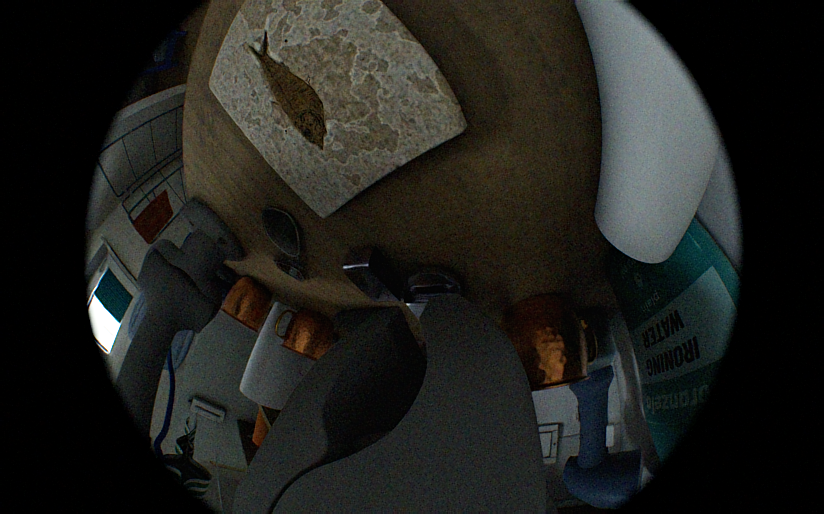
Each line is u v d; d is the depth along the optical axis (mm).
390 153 64
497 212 89
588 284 121
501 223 94
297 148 64
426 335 54
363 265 113
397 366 71
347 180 76
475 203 87
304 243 136
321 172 73
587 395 102
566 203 74
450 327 55
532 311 129
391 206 97
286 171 74
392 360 69
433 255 123
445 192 86
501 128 57
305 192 83
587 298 139
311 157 67
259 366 219
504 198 82
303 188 81
